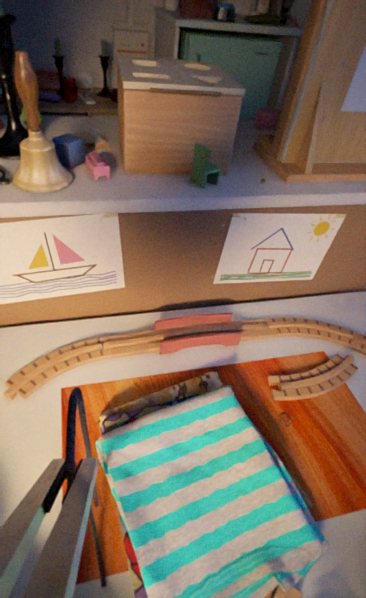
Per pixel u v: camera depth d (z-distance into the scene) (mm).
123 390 530
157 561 351
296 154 612
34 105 451
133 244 561
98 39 1903
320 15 486
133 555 362
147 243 566
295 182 599
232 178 588
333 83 543
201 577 358
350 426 520
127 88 482
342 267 713
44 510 157
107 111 1757
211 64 613
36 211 487
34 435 471
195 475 419
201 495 405
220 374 567
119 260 576
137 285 622
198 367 574
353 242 670
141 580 351
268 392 550
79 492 160
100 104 1795
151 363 571
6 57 502
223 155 568
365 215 629
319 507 437
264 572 364
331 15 480
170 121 520
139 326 627
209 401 476
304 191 577
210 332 607
